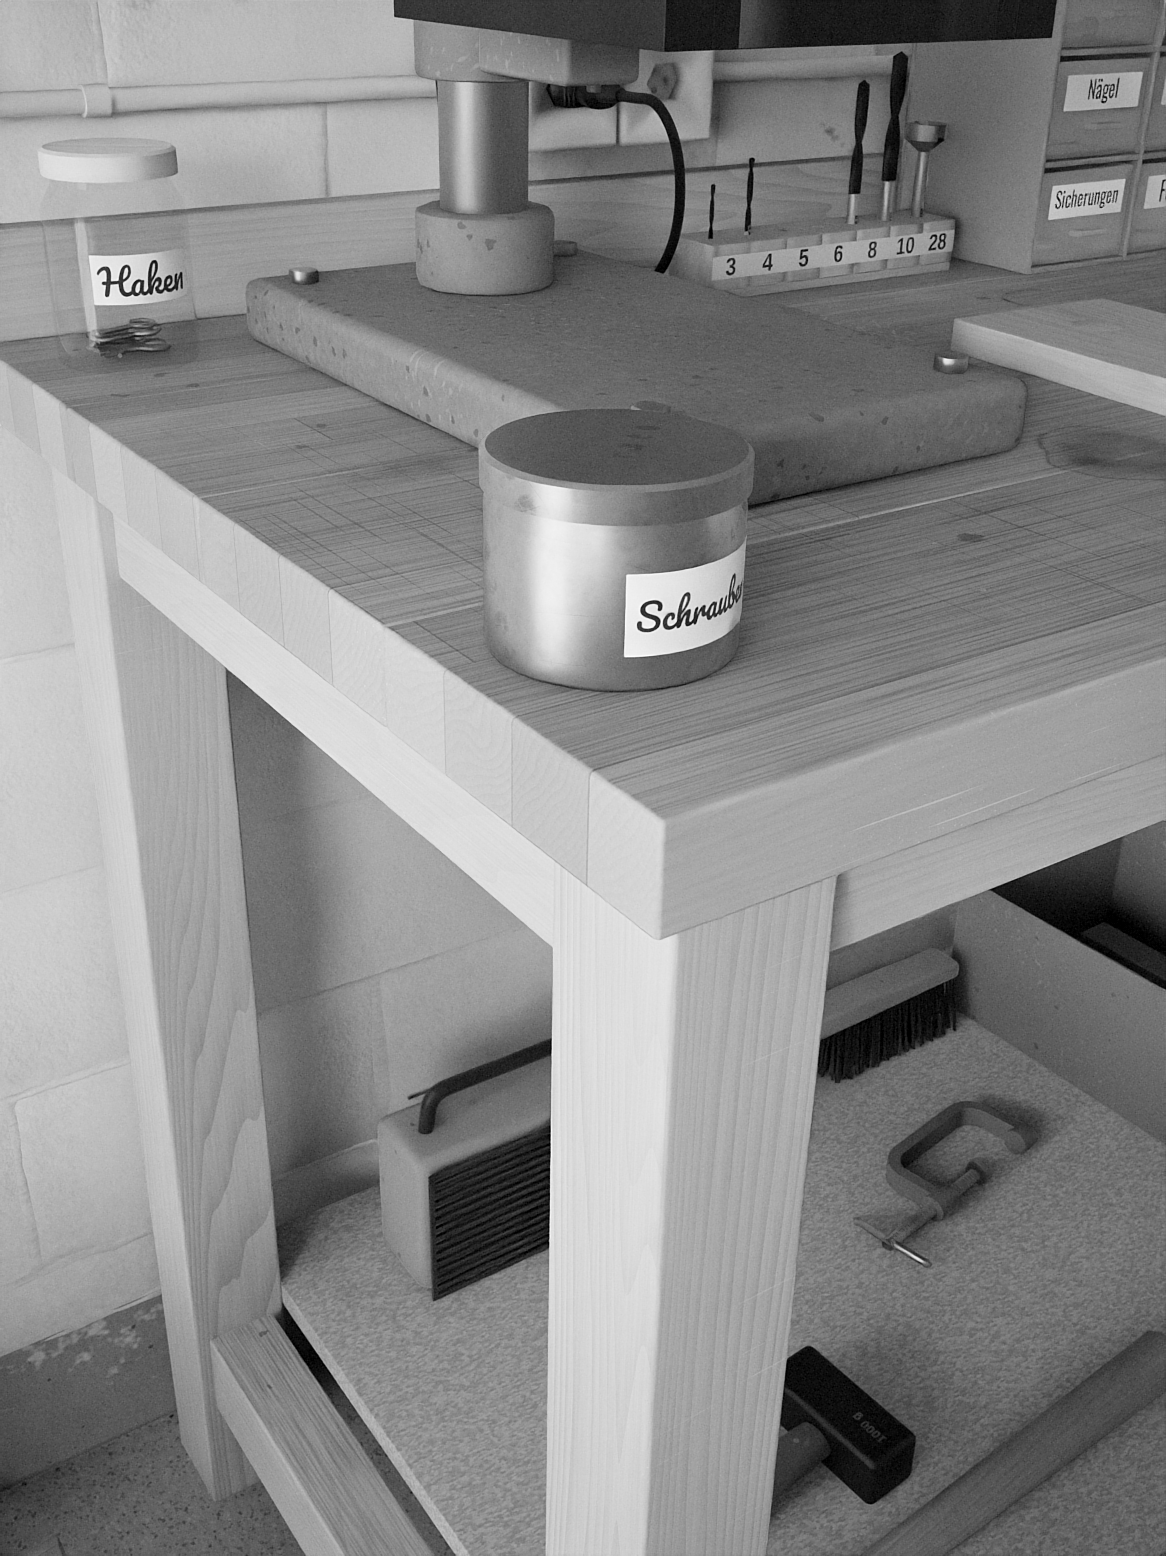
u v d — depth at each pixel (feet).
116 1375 4.312
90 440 2.592
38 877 3.612
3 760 3.456
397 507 2.245
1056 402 2.784
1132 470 2.452
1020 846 2.084
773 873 1.605
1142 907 5.402
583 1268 2.082
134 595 3.112
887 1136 4.580
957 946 5.023
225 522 2.199
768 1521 2.306
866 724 1.675
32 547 3.315
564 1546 2.360
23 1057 3.773
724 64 3.714
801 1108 1.958
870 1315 3.997
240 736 3.753
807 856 1.624
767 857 1.591
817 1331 3.949
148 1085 3.717
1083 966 4.630
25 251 2.979
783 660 1.813
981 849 2.039
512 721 1.678
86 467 2.643
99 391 2.740
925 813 1.703
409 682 1.853
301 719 2.501
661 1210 1.886
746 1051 1.855
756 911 1.768
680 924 1.559
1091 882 5.381
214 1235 3.859
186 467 2.386
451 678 1.767
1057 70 3.558
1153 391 2.727
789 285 3.542
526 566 1.699
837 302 3.456
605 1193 1.981
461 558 2.076
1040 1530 3.475
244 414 2.634
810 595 1.985
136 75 3.065
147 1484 4.274
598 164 3.689
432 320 2.732
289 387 2.783
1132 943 5.225
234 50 3.147
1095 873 5.374
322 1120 4.362
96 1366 4.261
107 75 3.040
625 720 1.673
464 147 2.830
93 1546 4.111
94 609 3.147
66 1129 3.917
